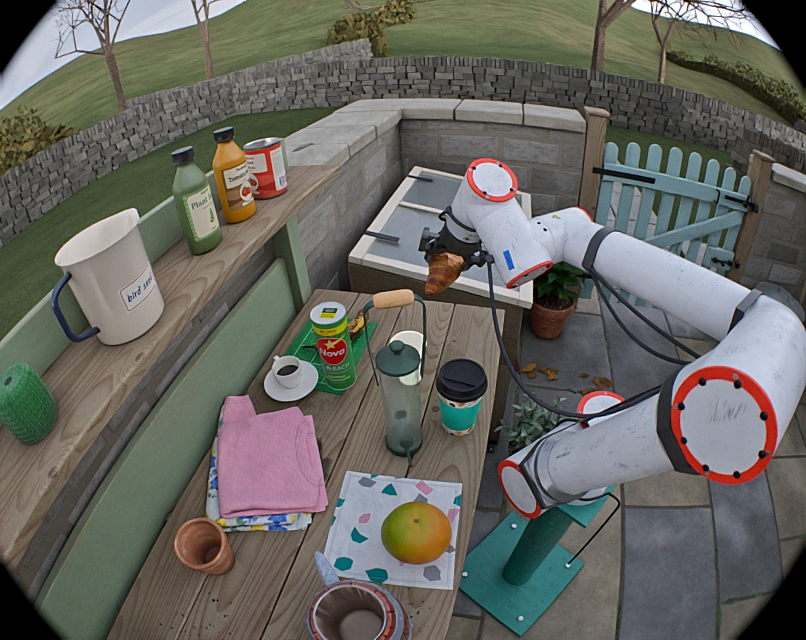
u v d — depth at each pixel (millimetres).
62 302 427
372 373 896
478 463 703
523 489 615
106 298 398
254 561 562
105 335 426
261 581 534
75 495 480
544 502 582
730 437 251
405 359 602
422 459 718
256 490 647
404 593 522
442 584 529
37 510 254
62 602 353
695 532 1205
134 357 423
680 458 307
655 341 2126
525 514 633
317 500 653
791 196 1470
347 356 814
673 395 329
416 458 721
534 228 579
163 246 621
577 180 1935
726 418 253
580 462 485
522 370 2033
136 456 579
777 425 206
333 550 582
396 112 1839
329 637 391
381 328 1012
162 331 460
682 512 1295
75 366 412
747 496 1250
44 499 266
